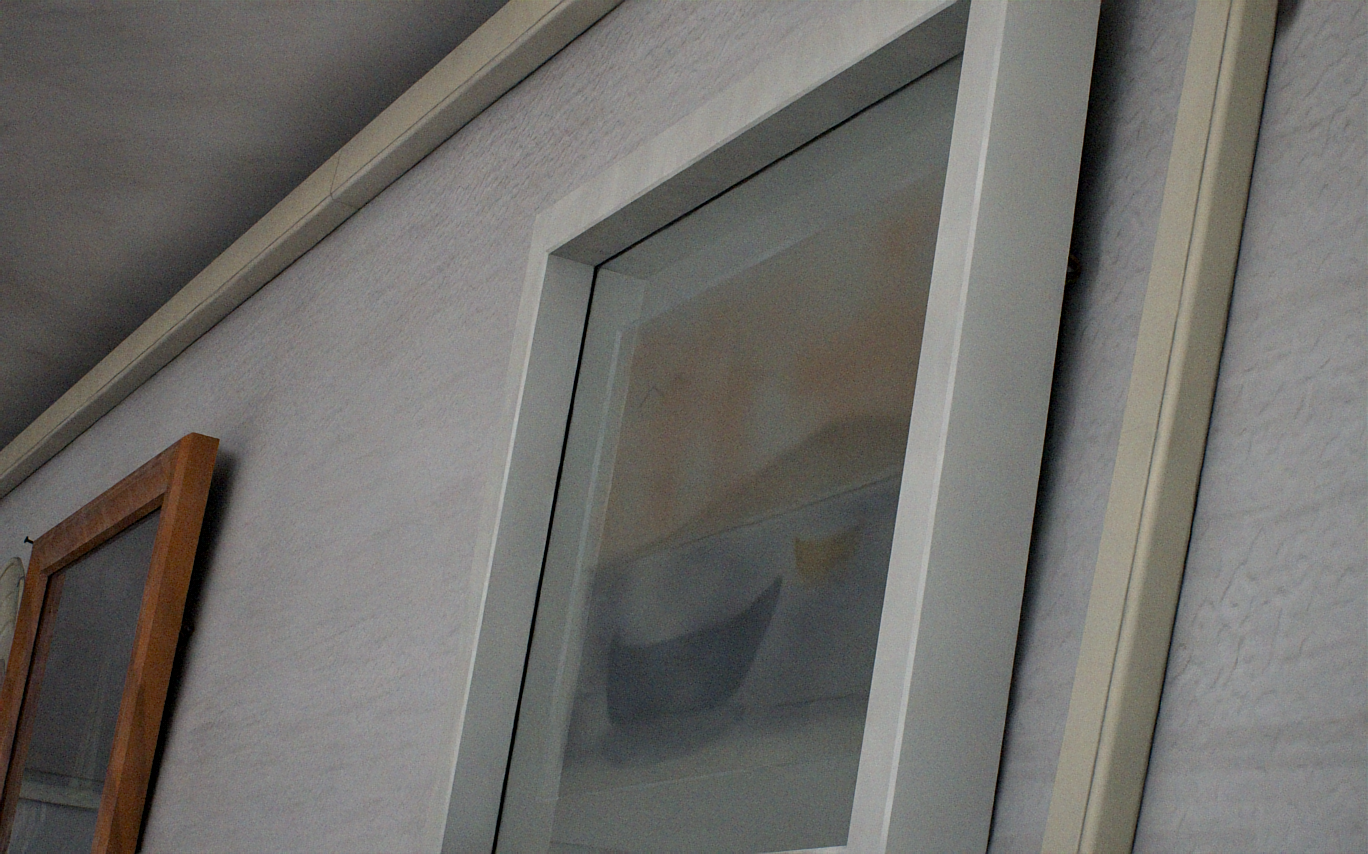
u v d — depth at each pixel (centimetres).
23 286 184.1
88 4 135.1
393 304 128.0
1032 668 64.6
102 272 177.3
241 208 159.6
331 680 118.4
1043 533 66.1
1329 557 55.1
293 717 122.2
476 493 107.7
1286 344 58.9
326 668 119.7
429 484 113.9
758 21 95.1
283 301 149.7
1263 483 58.1
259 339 152.3
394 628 112.2
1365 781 51.8
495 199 117.9
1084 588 63.6
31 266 179.3
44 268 179.1
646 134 102.3
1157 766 58.5
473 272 117.5
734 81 95.4
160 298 180.0
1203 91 62.9
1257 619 56.8
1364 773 51.9
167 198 160.6
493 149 120.6
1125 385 64.7
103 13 135.8
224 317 162.6
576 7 111.1
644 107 103.4
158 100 145.8
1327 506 55.7
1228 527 58.9
